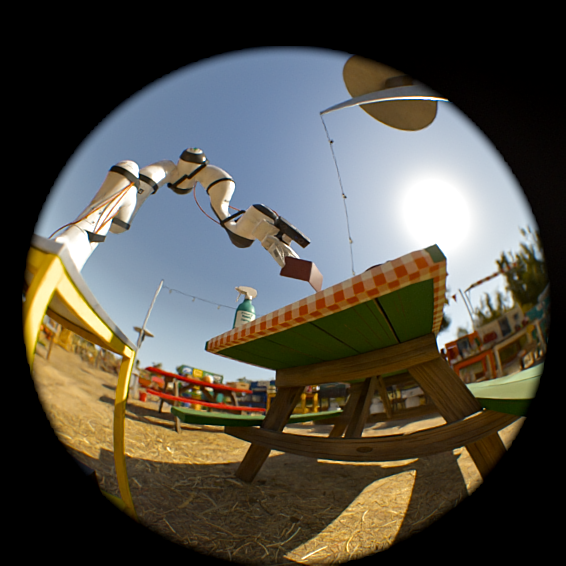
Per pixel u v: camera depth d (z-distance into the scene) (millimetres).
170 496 292
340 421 1329
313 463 1024
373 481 551
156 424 1434
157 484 337
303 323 391
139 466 410
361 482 577
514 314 1434
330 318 369
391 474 568
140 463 446
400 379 1192
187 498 327
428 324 397
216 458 965
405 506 223
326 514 327
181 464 670
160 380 4459
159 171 361
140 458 501
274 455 1250
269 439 633
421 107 341
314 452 488
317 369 698
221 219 578
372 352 574
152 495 236
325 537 175
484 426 163
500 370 1289
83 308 116
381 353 549
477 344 2157
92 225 191
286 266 429
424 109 343
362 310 338
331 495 492
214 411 5230
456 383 341
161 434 1142
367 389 745
